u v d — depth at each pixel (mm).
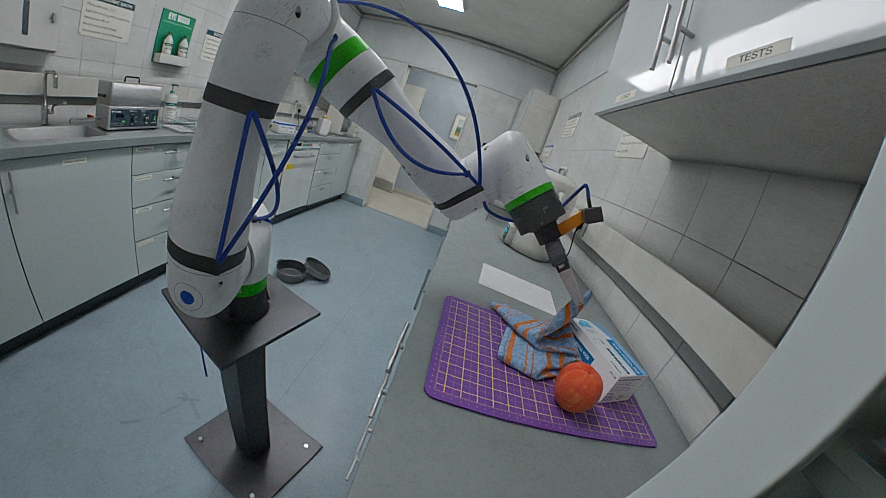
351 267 2433
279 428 966
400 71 3410
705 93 306
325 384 1288
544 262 1183
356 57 401
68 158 607
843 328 51
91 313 884
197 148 263
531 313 699
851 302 50
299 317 639
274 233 2469
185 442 717
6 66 391
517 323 574
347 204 3954
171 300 494
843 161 173
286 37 244
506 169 500
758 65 180
